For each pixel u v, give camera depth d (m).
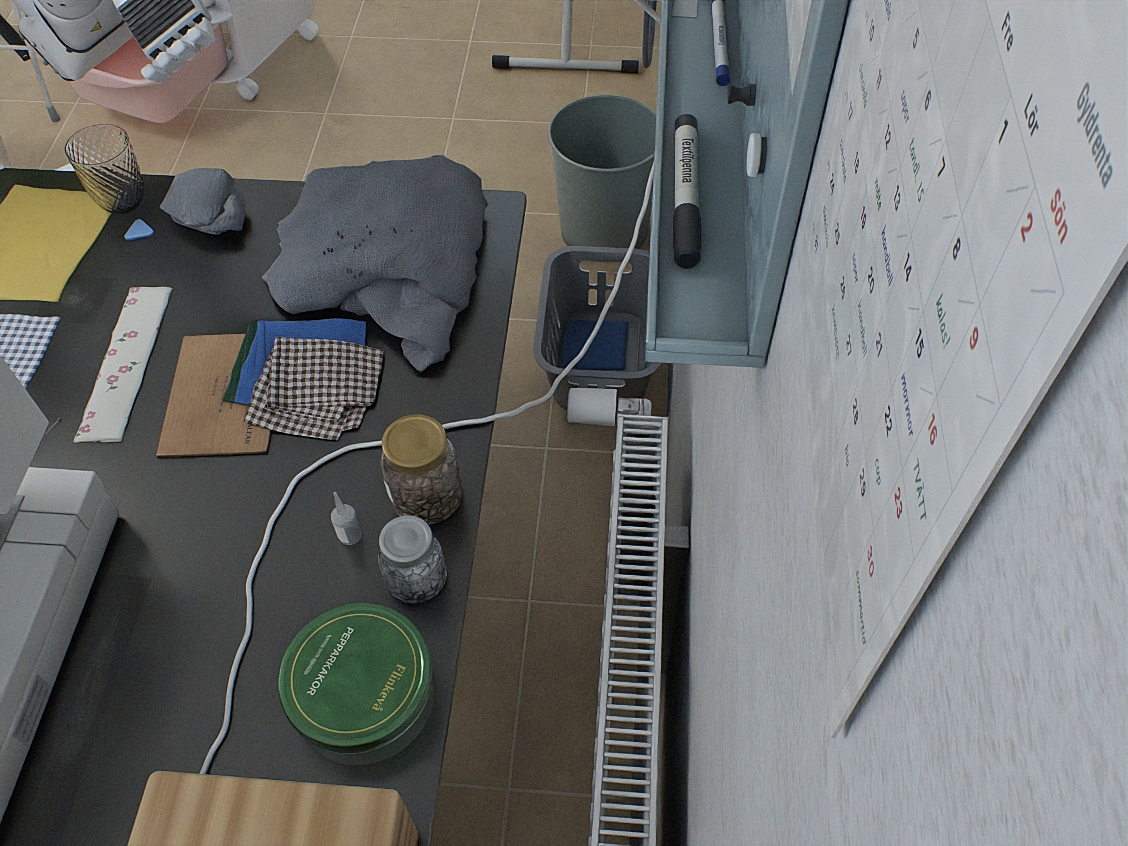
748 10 0.758
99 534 1.081
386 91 2.710
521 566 1.894
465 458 1.170
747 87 0.676
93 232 1.389
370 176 1.356
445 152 2.567
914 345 0.292
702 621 0.997
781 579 0.536
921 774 0.280
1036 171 0.210
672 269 0.679
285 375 1.211
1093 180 0.183
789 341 0.556
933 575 0.266
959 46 0.266
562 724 1.722
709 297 0.665
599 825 0.997
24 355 1.266
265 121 2.645
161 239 1.382
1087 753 0.185
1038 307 0.204
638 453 1.343
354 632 0.983
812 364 0.451
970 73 0.256
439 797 1.655
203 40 1.033
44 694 0.993
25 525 1.027
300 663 0.966
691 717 1.061
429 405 1.215
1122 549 0.176
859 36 0.392
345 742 0.922
